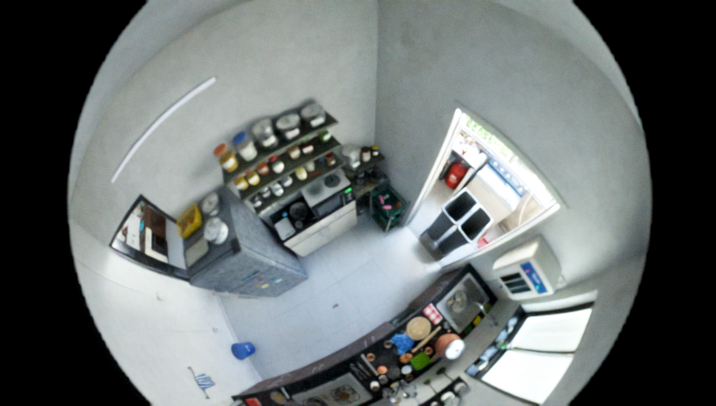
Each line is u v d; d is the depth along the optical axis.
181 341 0.817
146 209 2.105
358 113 1.601
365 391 0.954
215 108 0.791
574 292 0.439
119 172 0.384
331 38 0.880
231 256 0.931
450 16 0.516
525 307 0.887
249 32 0.563
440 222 2.071
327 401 0.872
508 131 0.710
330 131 1.580
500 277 0.965
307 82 1.077
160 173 0.730
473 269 1.561
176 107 0.561
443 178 3.169
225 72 0.668
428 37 0.732
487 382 0.551
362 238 2.651
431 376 0.952
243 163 1.075
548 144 0.518
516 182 2.015
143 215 1.996
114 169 0.340
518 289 0.818
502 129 0.738
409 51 0.919
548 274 0.596
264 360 1.664
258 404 0.752
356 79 1.280
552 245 0.668
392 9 0.726
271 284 1.663
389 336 1.301
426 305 1.429
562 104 0.342
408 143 1.566
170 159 0.747
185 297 1.364
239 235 1.036
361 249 2.567
